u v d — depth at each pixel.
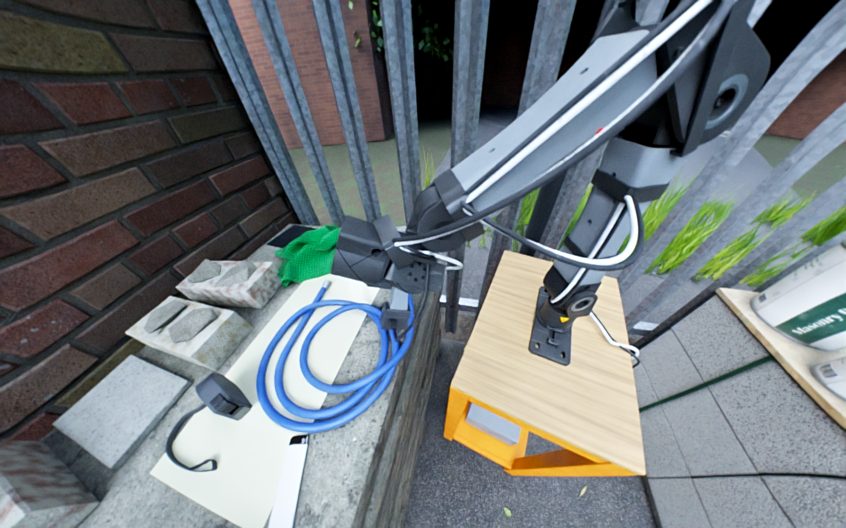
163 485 0.250
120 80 0.360
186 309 0.399
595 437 0.291
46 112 0.290
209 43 0.489
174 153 0.470
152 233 0.451
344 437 0.296
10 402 0.287
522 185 0.185
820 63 0.287
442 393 1.013
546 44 0.364
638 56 0.109
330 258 0.581
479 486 0.760
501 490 0.748
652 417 0.729
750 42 0.115
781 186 0.408
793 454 0.373
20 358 0.294
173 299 0.422
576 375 0.358
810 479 0.348
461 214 0.190
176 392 0.329
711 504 0.491
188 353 0.328
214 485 0.252
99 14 0.320
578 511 0.688
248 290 0.436
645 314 0.774
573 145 0.165
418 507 0.724
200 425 0.304
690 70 0.125
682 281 0.639
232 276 0.452
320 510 0.239
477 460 0.819
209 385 0.286
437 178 0.220
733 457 0.470
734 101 0.140
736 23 0.103
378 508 0.319
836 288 0.366
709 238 0.533
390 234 0.225
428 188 0.230
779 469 0.388
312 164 0.635
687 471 0.571
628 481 0.733
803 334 0.416
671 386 0.678
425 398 0.834
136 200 0.416
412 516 0.707
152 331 0.345
